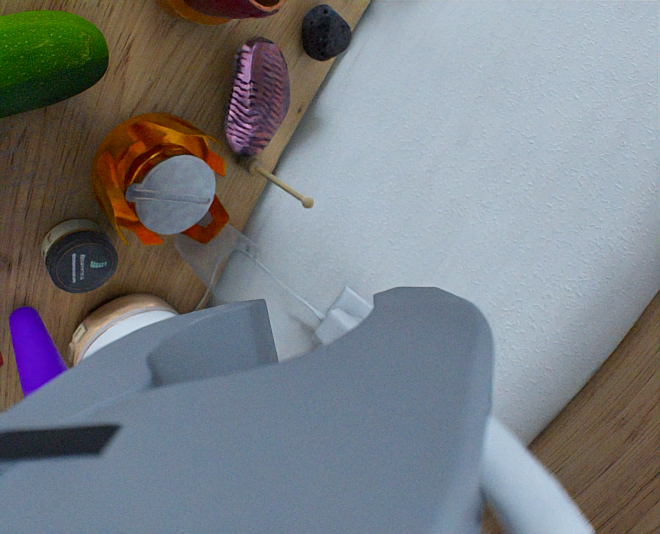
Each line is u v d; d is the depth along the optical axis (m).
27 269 0.215
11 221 0.188
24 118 0.163
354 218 0.356
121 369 0.050
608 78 0.231
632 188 0.224
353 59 0.362
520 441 0.261
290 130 0.368
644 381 0.166
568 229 0.251
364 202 0.351
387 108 0.340
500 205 0.282
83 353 0.261
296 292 0.391
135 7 0.175
